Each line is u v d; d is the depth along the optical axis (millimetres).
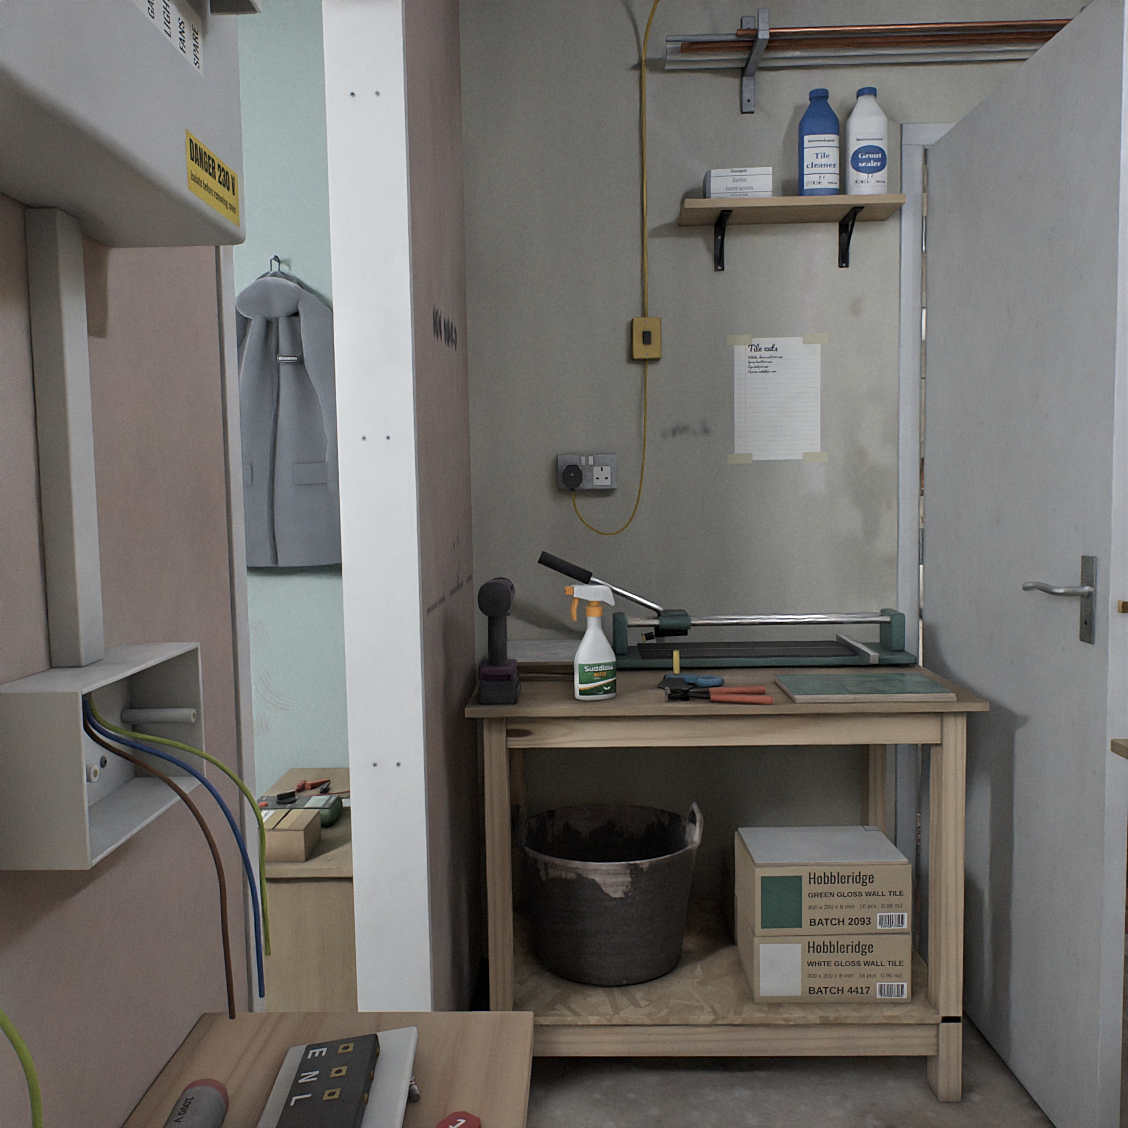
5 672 481
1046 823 1852
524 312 2428
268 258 2434
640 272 2413
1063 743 1785
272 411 2363
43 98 370
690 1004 1974
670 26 2366
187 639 701
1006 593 1998
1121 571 1624
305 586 2495
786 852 2004
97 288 579
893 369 2415
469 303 2429
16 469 493
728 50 2249
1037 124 1836
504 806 1909
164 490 667
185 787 585
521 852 2106
